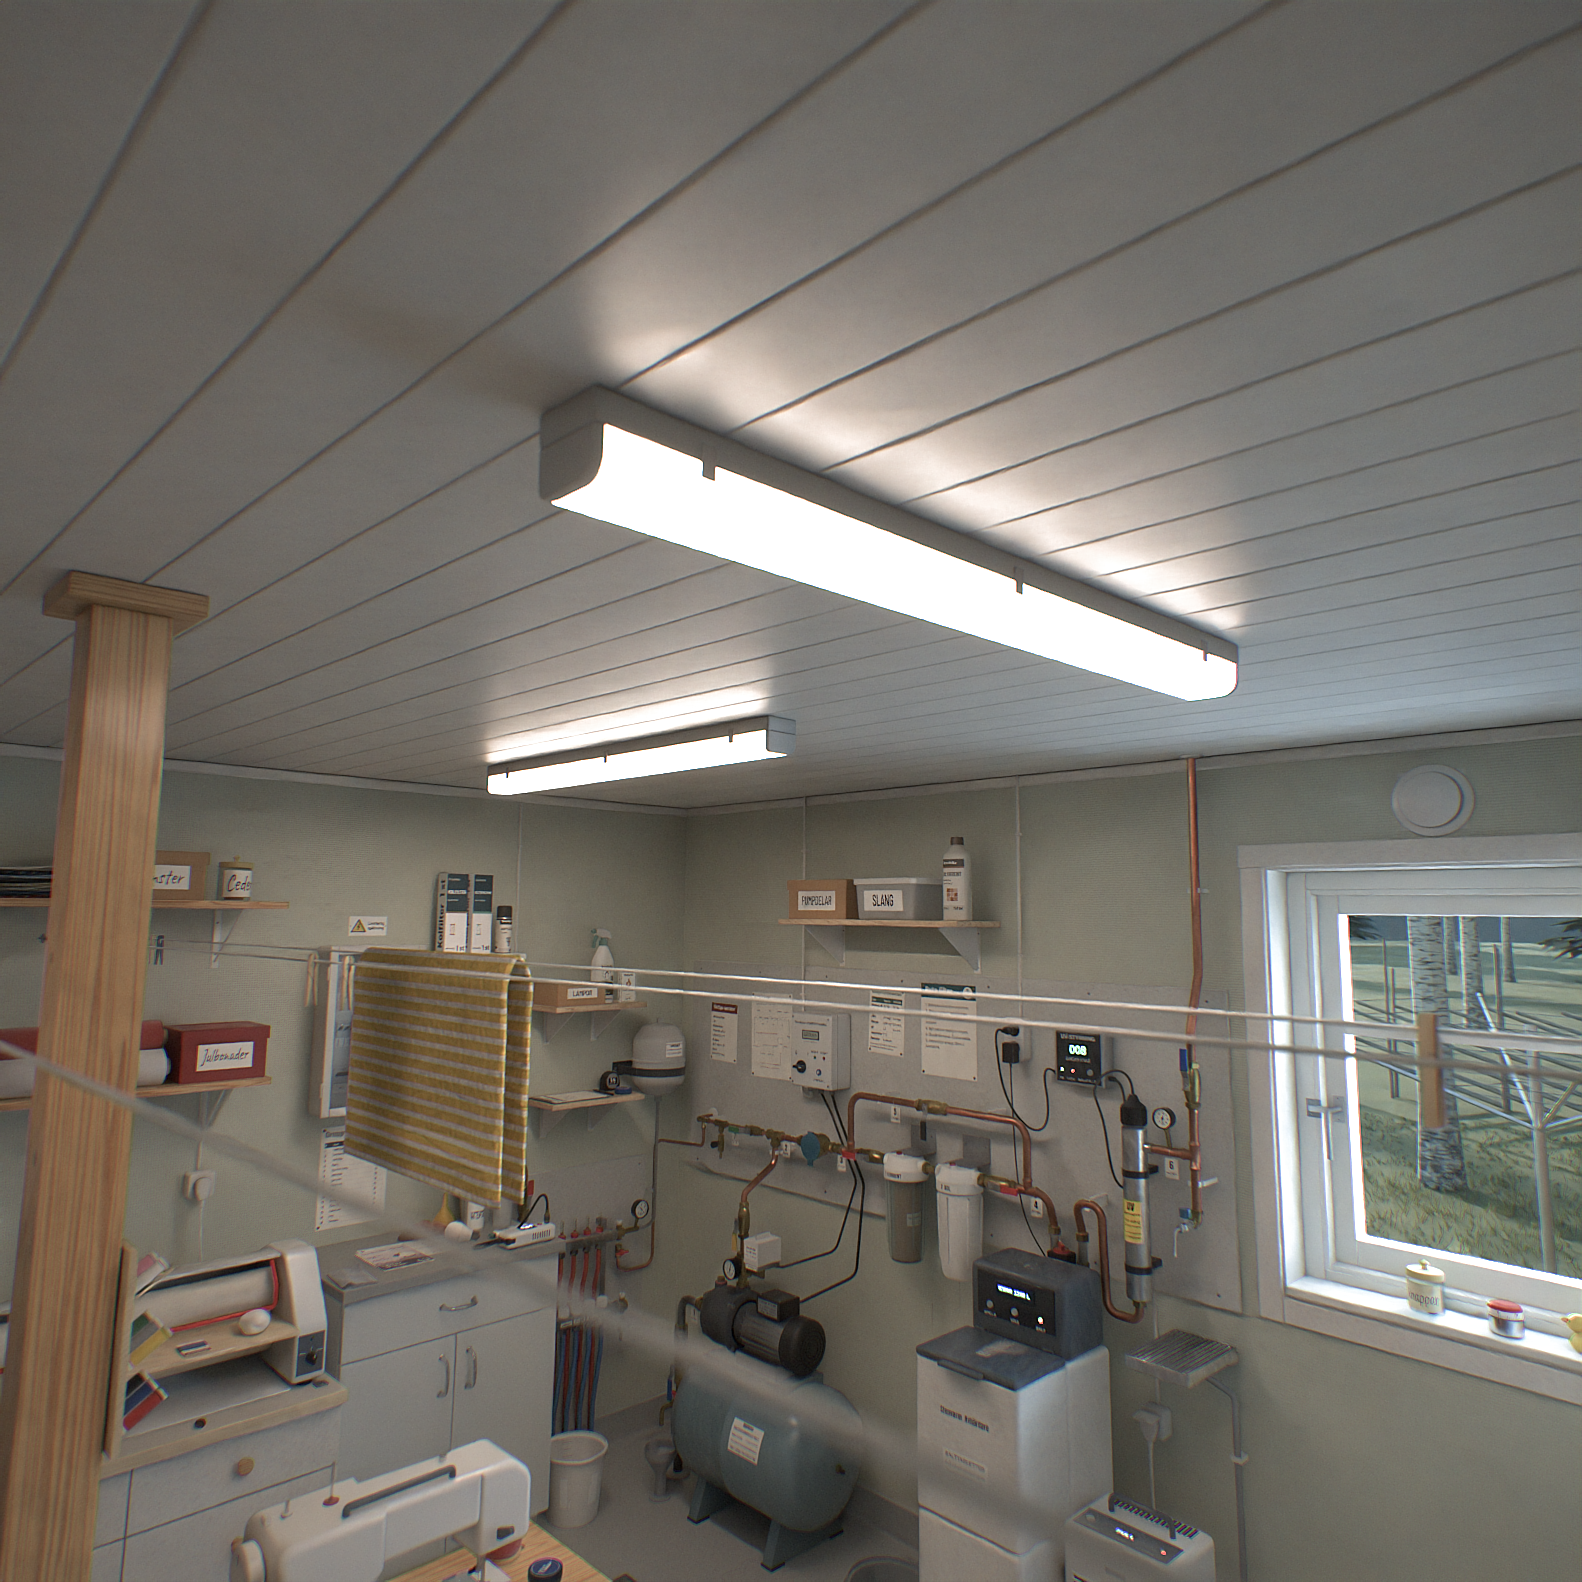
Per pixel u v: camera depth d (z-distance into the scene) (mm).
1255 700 2152
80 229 718
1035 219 686
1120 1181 2940
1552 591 1439
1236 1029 2770
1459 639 1682
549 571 1392
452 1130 1633
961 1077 3332
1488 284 756
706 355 853
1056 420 958
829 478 1087
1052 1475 2599
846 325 808
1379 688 2034
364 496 1150
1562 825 2326
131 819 1463
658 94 586
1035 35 546
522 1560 1970
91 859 1428
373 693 2176
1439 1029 738
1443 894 2575
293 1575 1487
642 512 965
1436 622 1589
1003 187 657
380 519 1217
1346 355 848
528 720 2455
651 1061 3999
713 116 602
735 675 1974
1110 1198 2957
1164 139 617
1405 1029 753
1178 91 582
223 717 2465
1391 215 683
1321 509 1159
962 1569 2596
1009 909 3283
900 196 665
